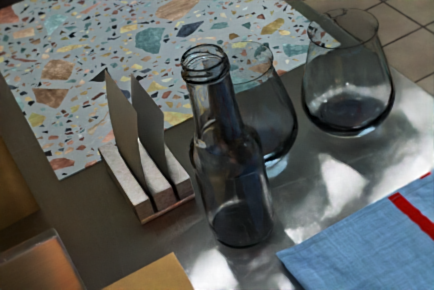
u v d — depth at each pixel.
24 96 0.870
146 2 0.980
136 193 0.673
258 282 0.610
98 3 1.001
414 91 0.751
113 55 0.900
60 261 0.557
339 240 0.624
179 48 0.886
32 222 0.712
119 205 0.707
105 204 0.712
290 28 0.873
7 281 0.543
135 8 0.974
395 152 0.692
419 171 0.669
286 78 0.806
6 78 0.905
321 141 0.722
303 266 0.607
